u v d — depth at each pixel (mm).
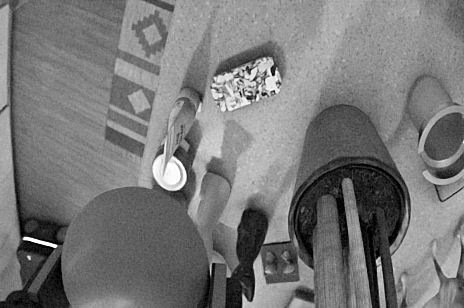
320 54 405
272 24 398
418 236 506
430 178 351
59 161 1791
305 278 578
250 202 519
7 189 1731
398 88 406
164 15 1347
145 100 1536
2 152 1587
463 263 447
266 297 614
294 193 355
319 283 274
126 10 1355
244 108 452
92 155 1731
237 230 535
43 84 1578
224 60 427
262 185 502
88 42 1445
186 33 417
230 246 566
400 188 349
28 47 1492
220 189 485
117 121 1608
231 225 545
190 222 151
